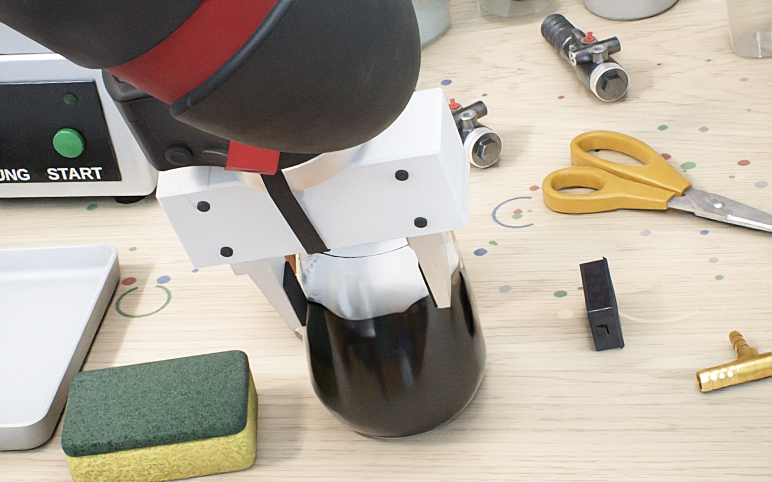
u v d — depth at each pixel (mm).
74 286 1236
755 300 1123
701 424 1045
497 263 1191
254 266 991
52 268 1246
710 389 1061
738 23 1379
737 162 1239
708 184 1224
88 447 1060
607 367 1095
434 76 1384
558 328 1130
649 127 1288
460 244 1213
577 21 1416
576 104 1325
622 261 1173
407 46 739
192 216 955
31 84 1255
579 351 1111
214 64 679
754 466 1012
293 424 1097
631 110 1308
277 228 959
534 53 1389
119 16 645
